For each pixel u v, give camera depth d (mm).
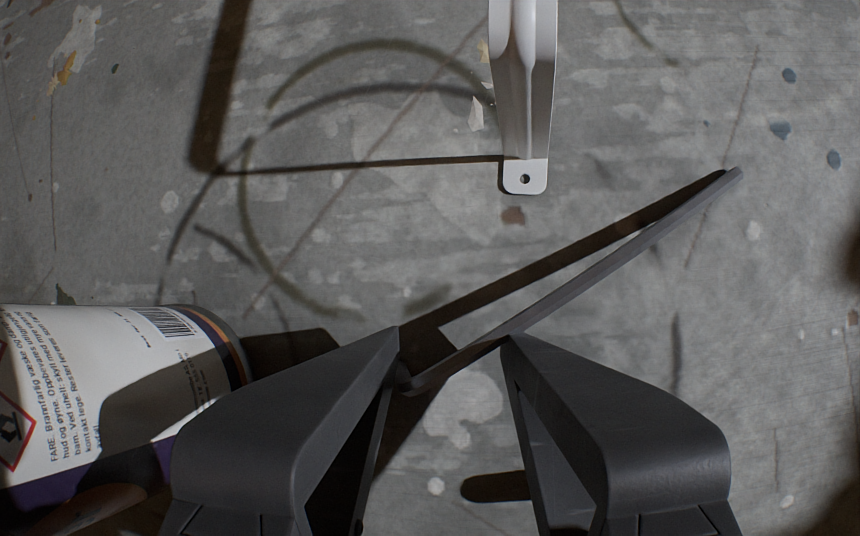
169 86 180
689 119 153
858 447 132
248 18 179
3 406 68
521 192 157
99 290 176
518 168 157
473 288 157
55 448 77
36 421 74
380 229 162
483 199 159
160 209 175
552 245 155
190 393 127
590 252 153
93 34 192
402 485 153
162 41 184
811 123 147
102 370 99
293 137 170
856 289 139
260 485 65
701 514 64
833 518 130
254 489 65
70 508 80
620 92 157
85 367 94
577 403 86
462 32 166
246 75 176
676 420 75
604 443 70
